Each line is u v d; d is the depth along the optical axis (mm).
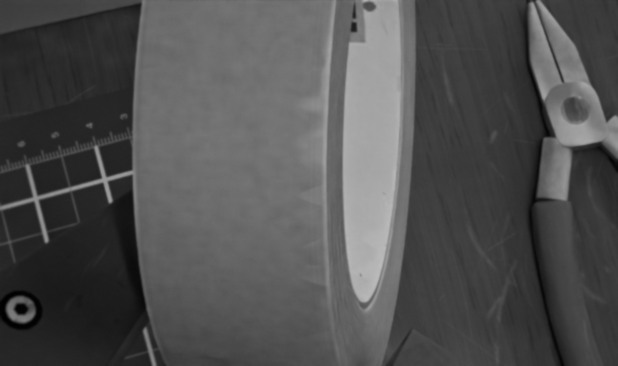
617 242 647
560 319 629
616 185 652
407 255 643
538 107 658
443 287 640
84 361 338
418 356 360
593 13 668
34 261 346
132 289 349
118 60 656
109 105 648
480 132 655
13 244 634
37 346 337
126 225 356
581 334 627
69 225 637
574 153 654
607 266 645
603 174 653
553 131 646
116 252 352
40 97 651
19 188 639
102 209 356
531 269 643
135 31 659
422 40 663
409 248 643
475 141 654
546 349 637
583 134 646
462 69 660
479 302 640
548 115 647
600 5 669
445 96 658
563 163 643
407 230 645
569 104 647
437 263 642
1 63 654
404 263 642
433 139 654
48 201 638
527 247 645
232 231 325
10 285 342
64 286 345
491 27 665
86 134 645
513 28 665
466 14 666
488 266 643
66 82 653
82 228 353
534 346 637
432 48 662
